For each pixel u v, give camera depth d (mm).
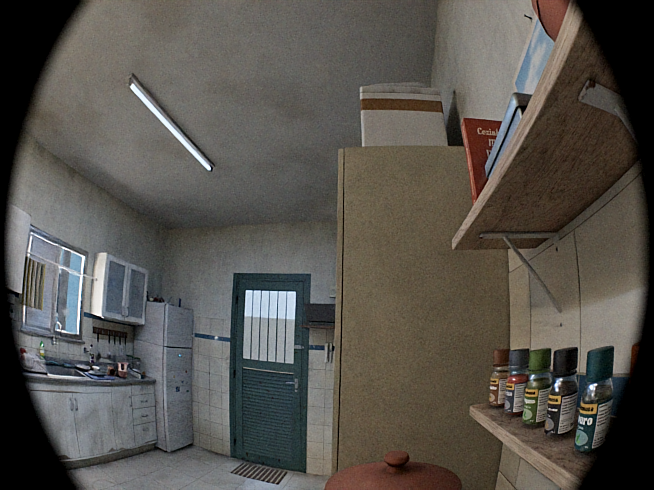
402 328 686
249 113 1952
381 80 1639
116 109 1687
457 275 687
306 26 1297
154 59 1360
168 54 1354
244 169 2681
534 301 506
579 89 138
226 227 4110
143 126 1946
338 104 1871
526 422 302
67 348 2165
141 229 3679
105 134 1934
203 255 4089
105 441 2062
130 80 1413
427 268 705
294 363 3550
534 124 193
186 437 3349
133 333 3397
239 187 3022
